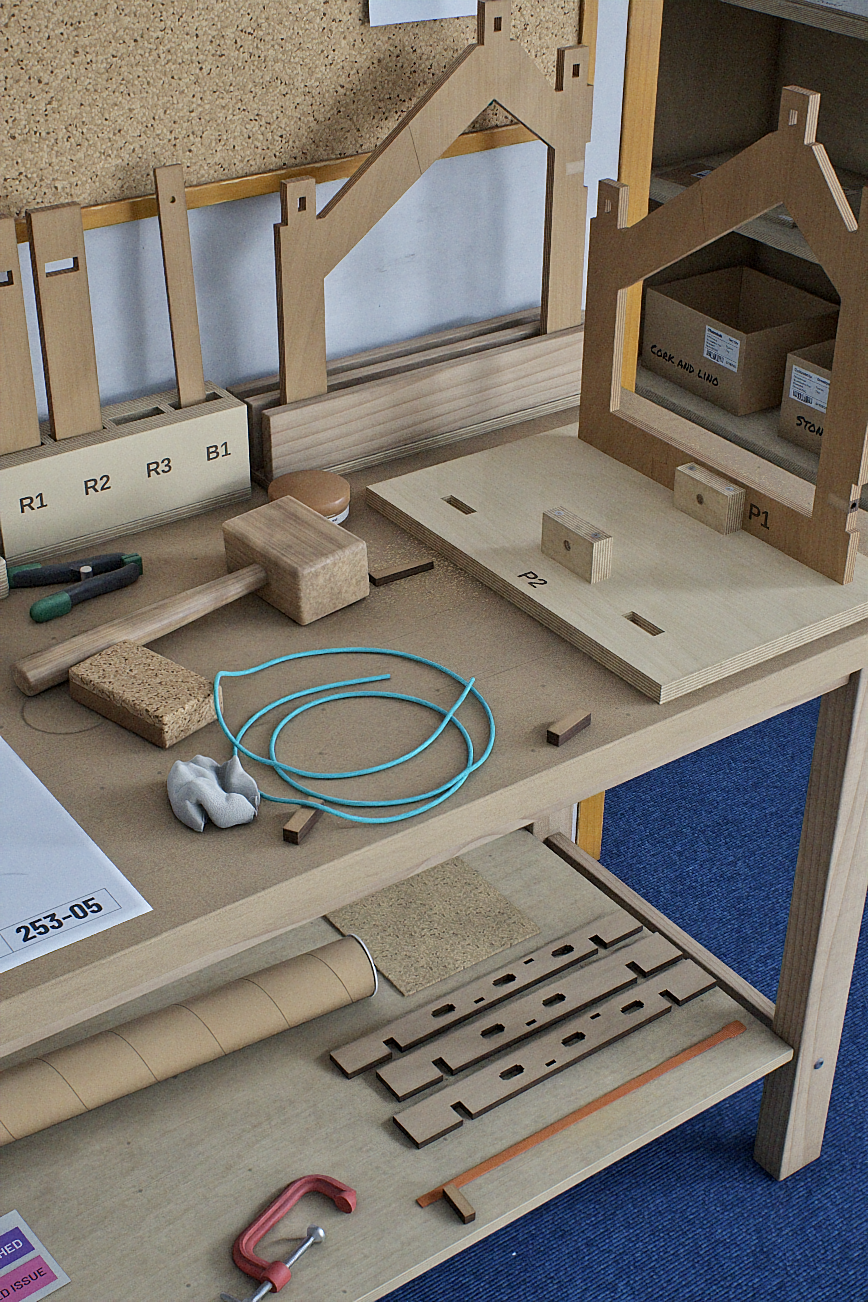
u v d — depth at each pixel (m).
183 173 1.602
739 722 1.557
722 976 1.986
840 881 1.759
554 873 2.112
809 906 1.780
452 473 1.712
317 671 1.444
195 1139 1.756
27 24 1.458
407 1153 1.744
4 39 1.453
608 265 1.662
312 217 1.615
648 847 2.479
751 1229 1.919
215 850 1.246
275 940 2.006
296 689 1.421
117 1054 1.766
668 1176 1.980
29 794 1.298
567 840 2.191
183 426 1.619
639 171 1.935
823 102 3.531
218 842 1.254
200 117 1.588
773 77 3.614
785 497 1.577
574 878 2.105
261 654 1.465
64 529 1.593
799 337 3.486
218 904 1.197
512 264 1.892
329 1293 1.604
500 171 1.828
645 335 3.658
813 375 3.291
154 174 1.554
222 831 1.264
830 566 1.541
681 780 2.614
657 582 1.537
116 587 1.546
